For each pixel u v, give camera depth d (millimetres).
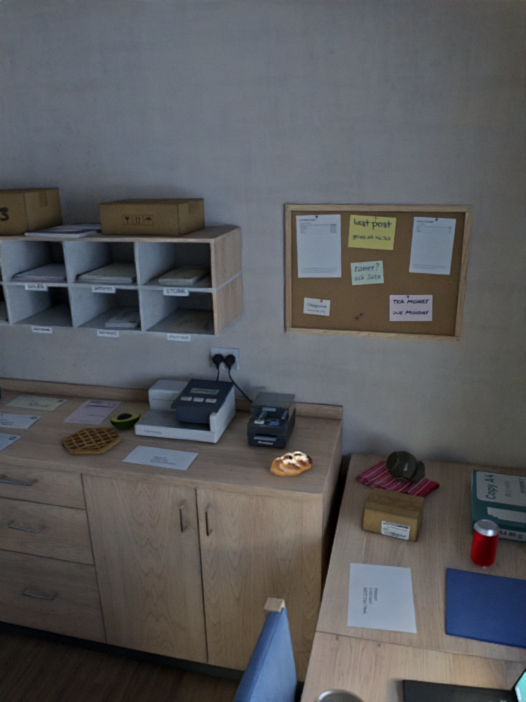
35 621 2158
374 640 1322
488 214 1798
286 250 1974
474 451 2062
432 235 1850
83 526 1938
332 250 1942
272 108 1850
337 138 1833
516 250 1812
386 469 2020
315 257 1964
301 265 1984
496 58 1655
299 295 2021
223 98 1876
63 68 1968
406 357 2011
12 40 1977
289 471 1740
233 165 1939
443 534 1684
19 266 1999
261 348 2130
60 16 1912
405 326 1967
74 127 2027
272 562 1797
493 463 2059
